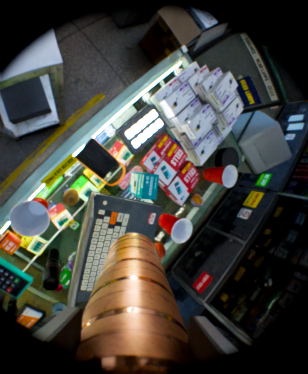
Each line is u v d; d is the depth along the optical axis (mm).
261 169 1207
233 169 578
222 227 1721
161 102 468
